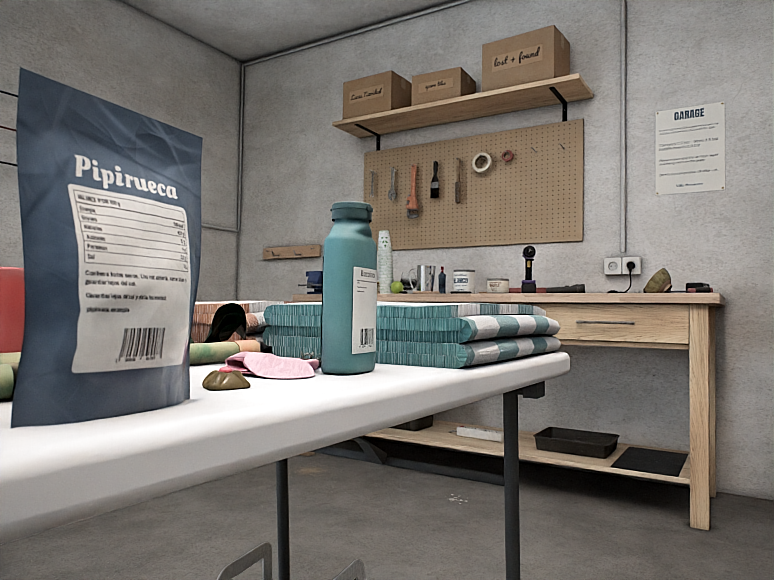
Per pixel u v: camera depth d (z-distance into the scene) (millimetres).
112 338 326
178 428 321
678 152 2849
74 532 2081
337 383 508
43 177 307
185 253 378
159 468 306
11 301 527
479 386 668
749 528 2237
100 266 321
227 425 348
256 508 2367
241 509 2352
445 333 679
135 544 1985
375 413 483
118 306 327
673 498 2593
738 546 2058
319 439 421
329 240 580
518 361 803
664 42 2905
